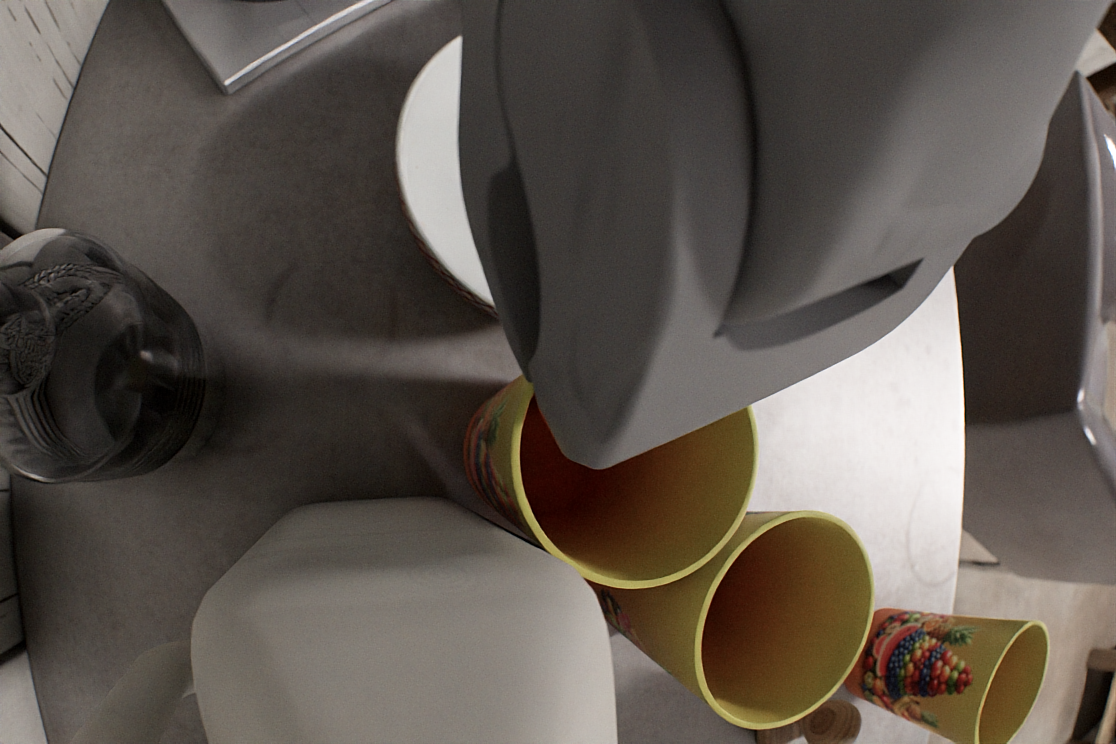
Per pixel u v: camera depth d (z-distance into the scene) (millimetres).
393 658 100
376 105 308
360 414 288
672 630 201
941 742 1289
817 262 63
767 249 67
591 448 108
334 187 297
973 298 761
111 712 107
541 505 302
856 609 210
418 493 290
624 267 74
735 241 67
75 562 238
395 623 108
